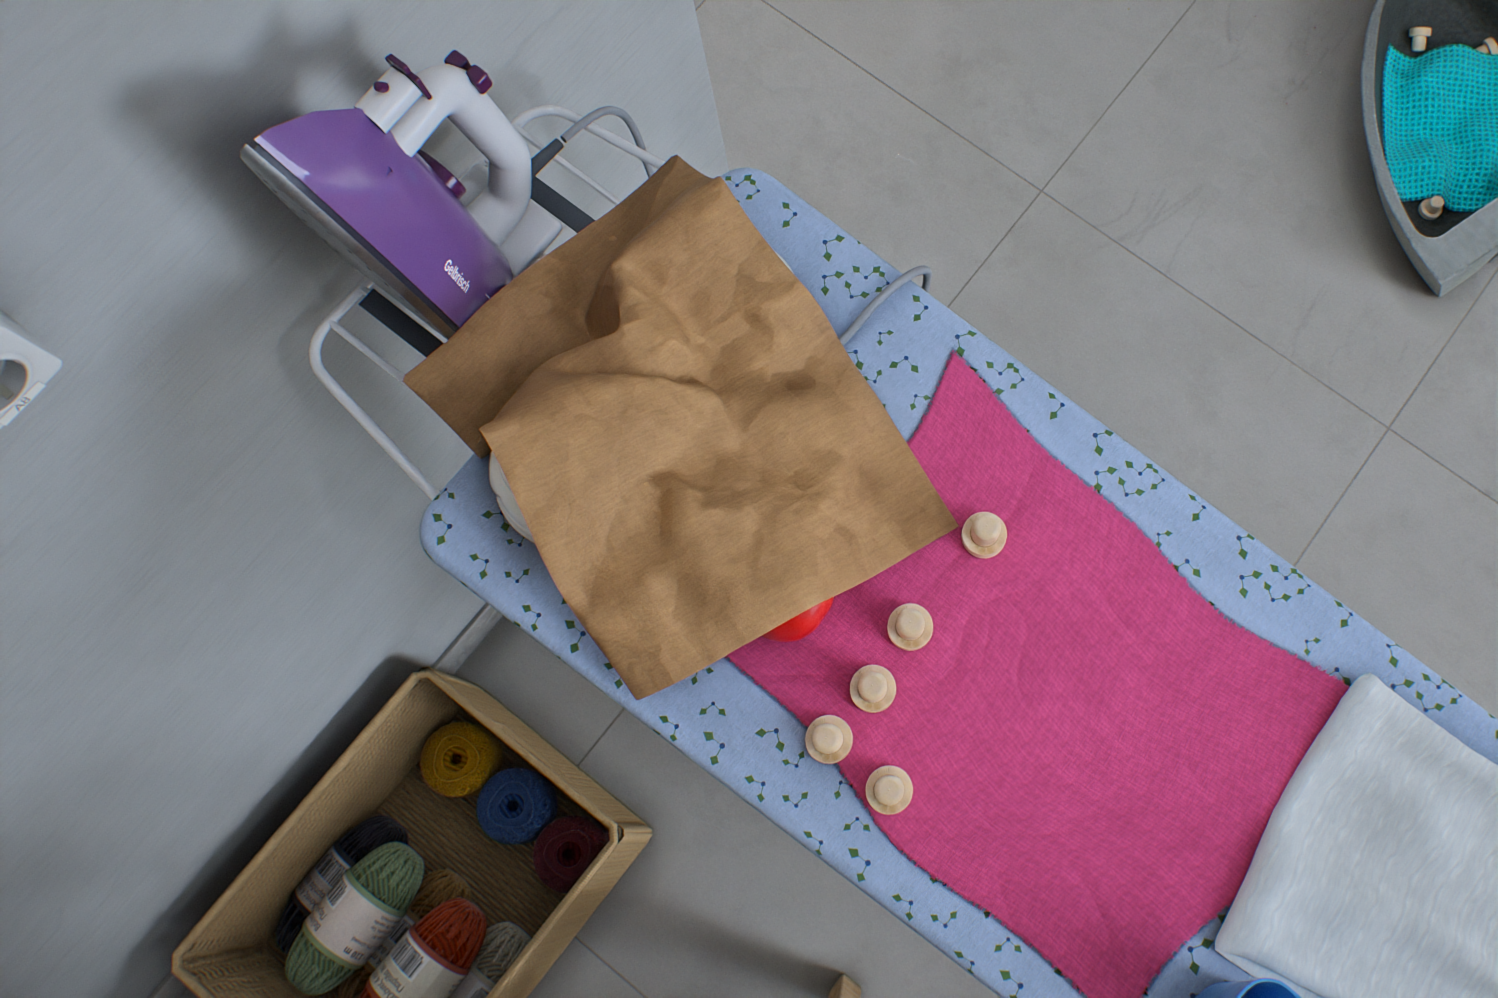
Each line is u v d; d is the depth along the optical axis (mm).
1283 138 2009
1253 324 1925
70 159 735
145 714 1176
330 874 1614
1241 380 1901
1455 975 825
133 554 1013
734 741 875
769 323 926
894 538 905
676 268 919
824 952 1681
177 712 1222
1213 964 840
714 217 924
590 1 1070
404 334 967
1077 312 1927
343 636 1424
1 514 864
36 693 1019
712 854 1713
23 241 743
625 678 849
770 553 842
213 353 944
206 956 1526
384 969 1534
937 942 844
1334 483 1860
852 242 977
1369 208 1978
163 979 1599
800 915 1693
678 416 861
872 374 947
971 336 956
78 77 706
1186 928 844
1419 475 1864
